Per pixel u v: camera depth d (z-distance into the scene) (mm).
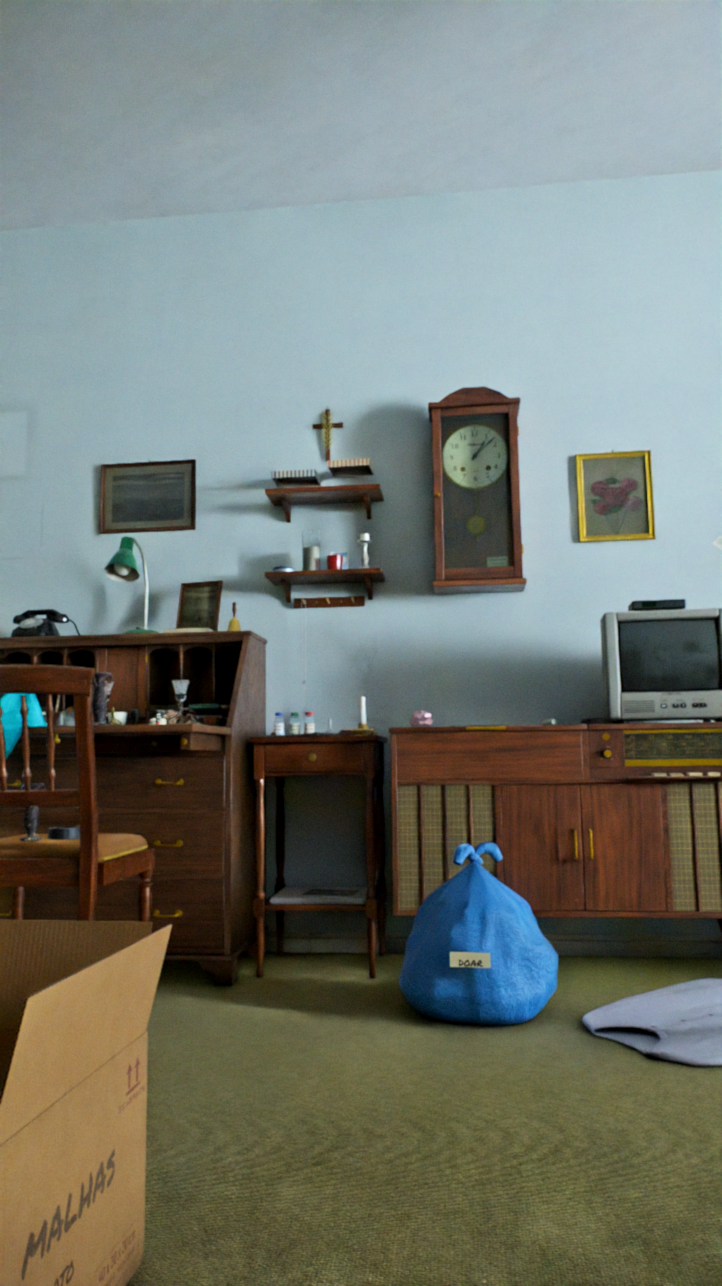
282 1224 1288
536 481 3218
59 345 3508
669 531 3140
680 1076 1861
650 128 3061
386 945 3066
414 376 3321
